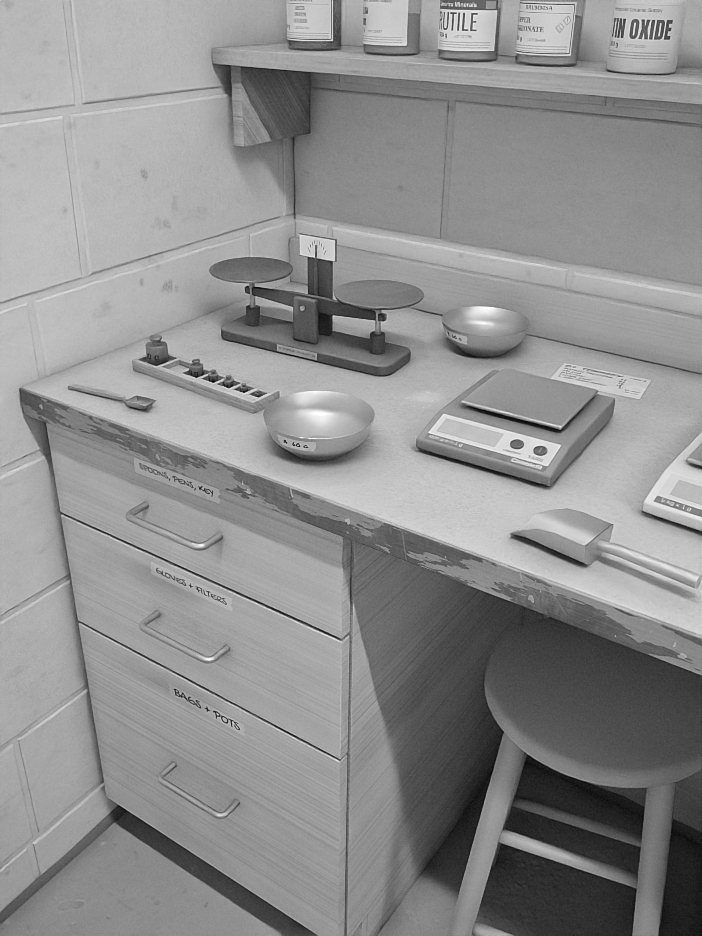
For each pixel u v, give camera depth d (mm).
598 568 881
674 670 1232
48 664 1443
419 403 1212
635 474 1048
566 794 1776
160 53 1285
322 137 1543
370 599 1122
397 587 1179
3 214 1149
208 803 1427
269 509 1075
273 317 1503
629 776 1074
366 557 1080
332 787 1223
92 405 1192
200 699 1322
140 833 1682
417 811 1497
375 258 1551
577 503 989
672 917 1548
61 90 1170
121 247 1325
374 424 1154
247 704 1259
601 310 1360
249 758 1310
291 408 1122
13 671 1385
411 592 1221
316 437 1117
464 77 1155
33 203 1181
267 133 1458
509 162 1374
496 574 894
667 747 1109
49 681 1455
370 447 1098
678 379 1296
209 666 1276
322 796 1244
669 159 1245
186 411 1180
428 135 1432
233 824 1409
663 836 1133
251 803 1355
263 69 1409
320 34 1312
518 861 1641
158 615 1292
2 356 1209
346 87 1484
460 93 1378
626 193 1295
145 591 1293
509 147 1365
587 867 1203
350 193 1555
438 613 1325
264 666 1202
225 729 1316
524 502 989
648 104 1232
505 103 1345
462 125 1393
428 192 1471
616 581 863
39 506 1334
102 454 1222
